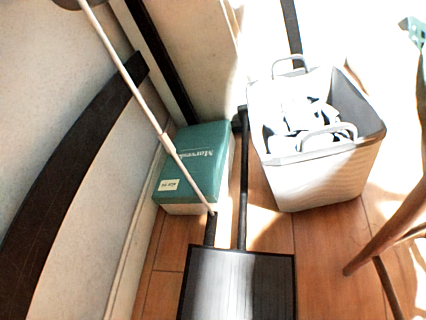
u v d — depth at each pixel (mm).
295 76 591
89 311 419
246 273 425
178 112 901
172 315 497
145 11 571
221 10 592
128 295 534
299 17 828
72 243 427
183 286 404
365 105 429
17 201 325
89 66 535
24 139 353
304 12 806
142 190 699
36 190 309
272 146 510
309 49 929
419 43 622
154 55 666
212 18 614
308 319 395
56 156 356
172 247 633
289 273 428
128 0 533
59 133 436
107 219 543
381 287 373
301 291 441
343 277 424
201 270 424
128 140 672
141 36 673
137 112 733
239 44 927
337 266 445
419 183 170
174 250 624
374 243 277
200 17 615
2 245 239
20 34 333
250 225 598
